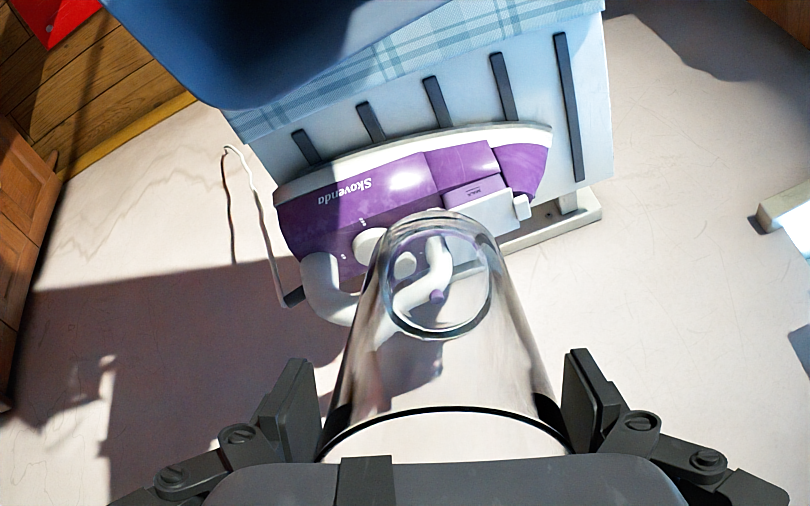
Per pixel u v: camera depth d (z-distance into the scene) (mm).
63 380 778
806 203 512
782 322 475
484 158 437
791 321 471
